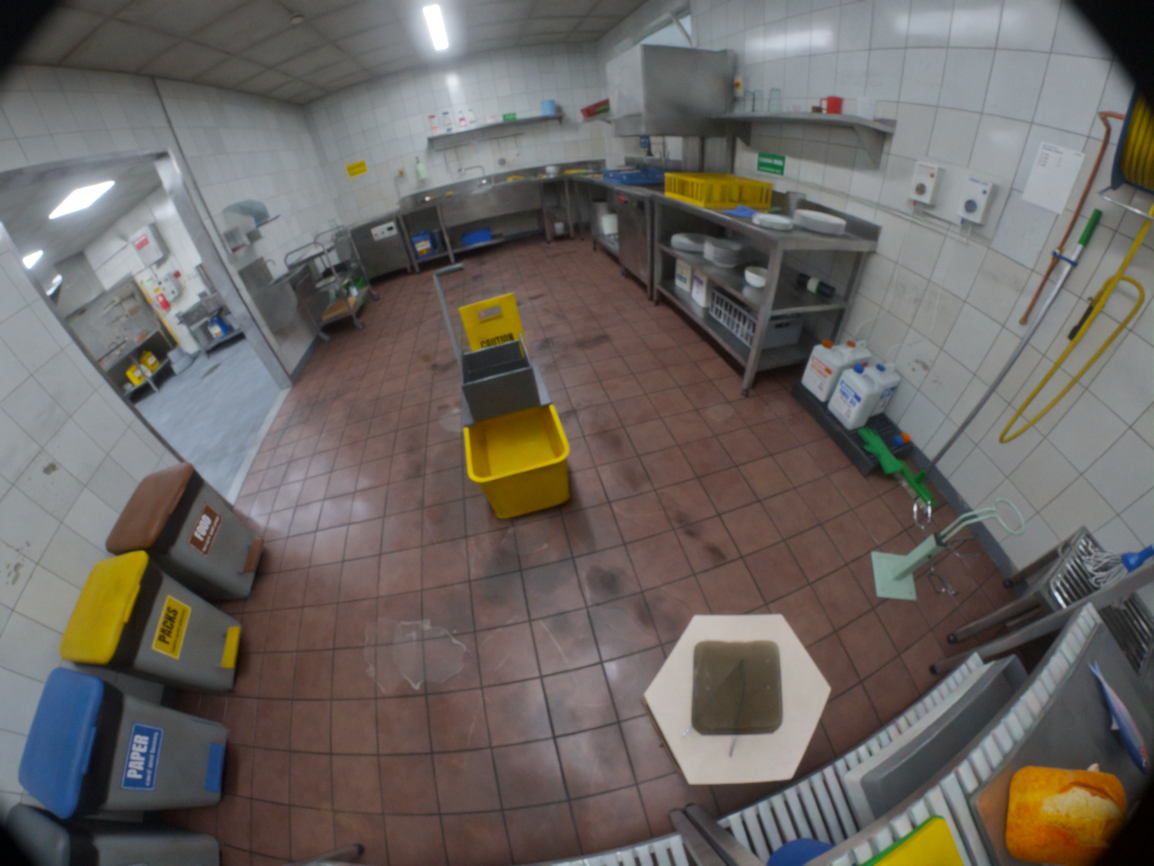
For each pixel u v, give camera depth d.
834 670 0.862
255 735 0.836
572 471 1.611
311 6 0.965
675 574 1.217
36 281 0.491
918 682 0.735
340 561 1.394
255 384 2.834
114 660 0.501
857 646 0.892
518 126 3.580
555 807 0.729
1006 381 0.784
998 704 0.408
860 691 0.788
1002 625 0.726
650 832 0.647
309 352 2.956
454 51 2.555
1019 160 0.441
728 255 1.758
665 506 1.423
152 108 0.838
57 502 0.606
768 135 1.551
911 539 1.096
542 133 3.706
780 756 0.562
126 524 0.813
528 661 1.064
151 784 0.416
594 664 1.037
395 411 2.102
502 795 0.761
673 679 0.747
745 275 1.629
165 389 3.629
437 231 4.296
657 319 2.503
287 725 0.883
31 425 0.521
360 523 1.532
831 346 1.481
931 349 1.116
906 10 0.453
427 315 3.103
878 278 1.290
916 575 0.990
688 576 1.205
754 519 1.318
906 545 1.085
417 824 0.687
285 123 2.353
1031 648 0.471
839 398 1.454
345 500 1.641
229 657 0.918
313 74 1.944
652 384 1.975
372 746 0.862
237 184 1.806
